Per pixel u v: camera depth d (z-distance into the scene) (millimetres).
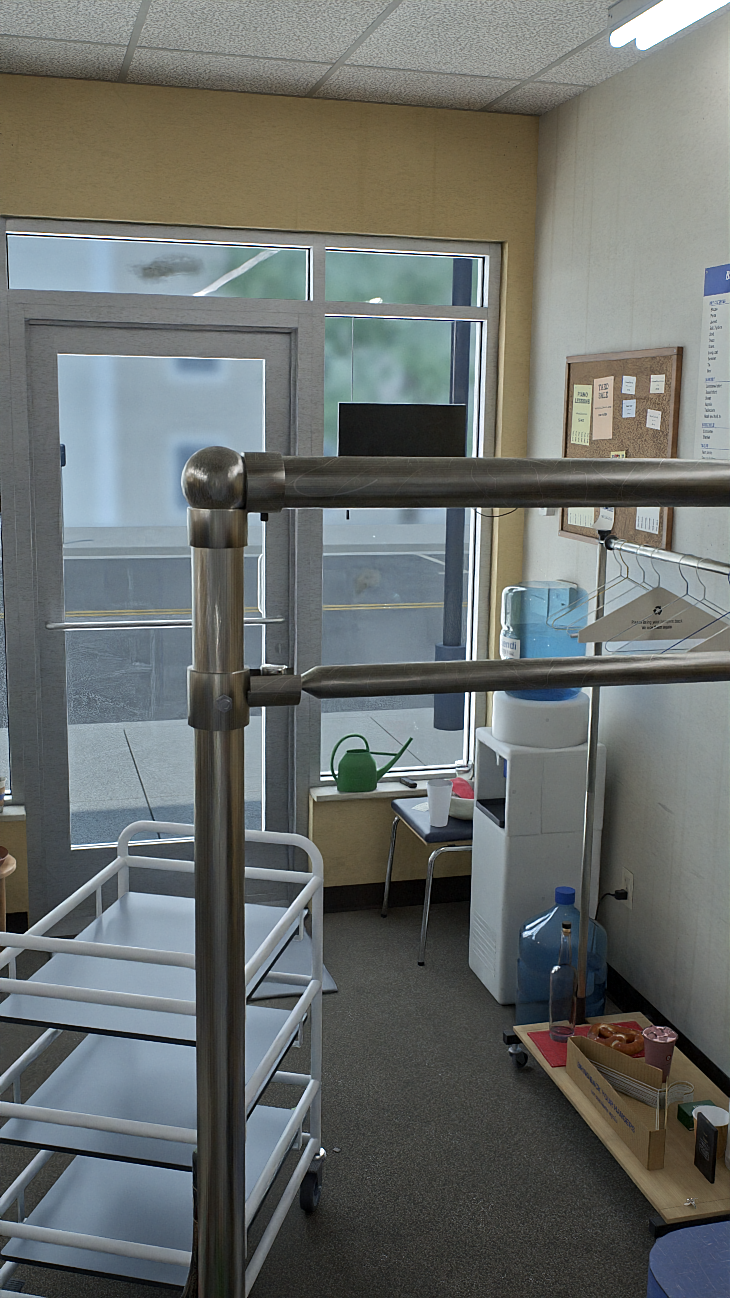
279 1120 2968
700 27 3415
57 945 2304
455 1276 2789
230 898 955
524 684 993
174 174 4189
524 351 4607
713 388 3407
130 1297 2707
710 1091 3327
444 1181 3133
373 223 4385
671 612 3176
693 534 3537
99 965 2610
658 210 3668
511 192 4490
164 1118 2510
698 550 3513
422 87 4097
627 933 4010
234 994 971
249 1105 2562
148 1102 2567
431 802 4350
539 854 3991
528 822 3961
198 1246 1018
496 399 4677
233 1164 996
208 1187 997
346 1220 2976
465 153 4423
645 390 3754
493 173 4461
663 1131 2963
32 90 4034
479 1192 3091
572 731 3956
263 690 934
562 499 970
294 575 4645
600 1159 3236
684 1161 3012
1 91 4012
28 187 4082
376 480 925
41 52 3762
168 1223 2587
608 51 3659
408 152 4372
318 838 4740
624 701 3978
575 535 4241
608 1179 3151
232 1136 991
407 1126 3371
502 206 4490
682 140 3525
